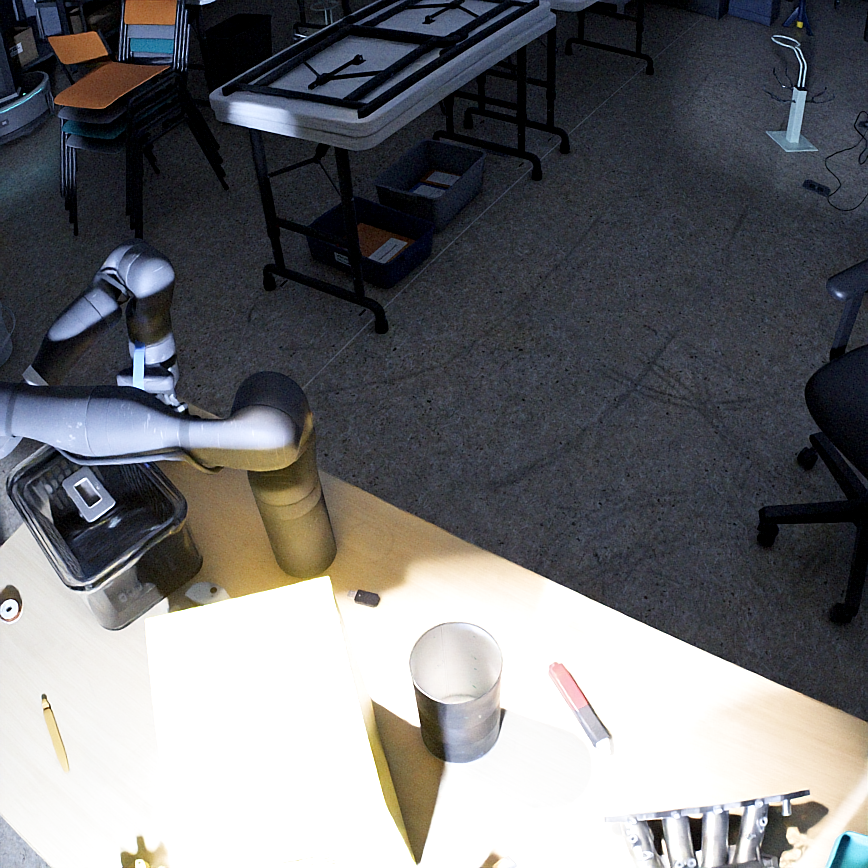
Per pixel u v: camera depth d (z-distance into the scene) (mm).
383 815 691
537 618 1130
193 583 1189
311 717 729
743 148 3497
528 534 2146
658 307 2732
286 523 1091
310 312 2787
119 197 3438
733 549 2075
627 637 1101
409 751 1006
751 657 1861
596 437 2357
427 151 3268
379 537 1234
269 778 689
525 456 2322
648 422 2386
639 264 2895
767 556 2052
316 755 703
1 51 3694
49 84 4102
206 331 2753
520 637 1112
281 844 697
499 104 3140
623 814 912
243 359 2647
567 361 2571
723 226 3055
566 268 2890
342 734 716
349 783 684
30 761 983
